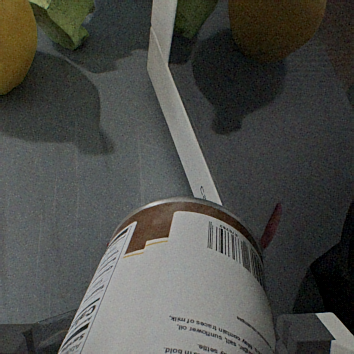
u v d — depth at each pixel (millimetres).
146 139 360
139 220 162
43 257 304
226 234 155
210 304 115
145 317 107
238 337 110
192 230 148
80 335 111
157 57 329
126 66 383
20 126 339
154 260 131
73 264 307
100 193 332
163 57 317
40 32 377
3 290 290
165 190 346
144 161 351
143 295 115
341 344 91
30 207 316
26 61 308
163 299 113
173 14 274
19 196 317
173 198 171
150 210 167
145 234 148
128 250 142
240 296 127
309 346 94
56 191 325
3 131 334
